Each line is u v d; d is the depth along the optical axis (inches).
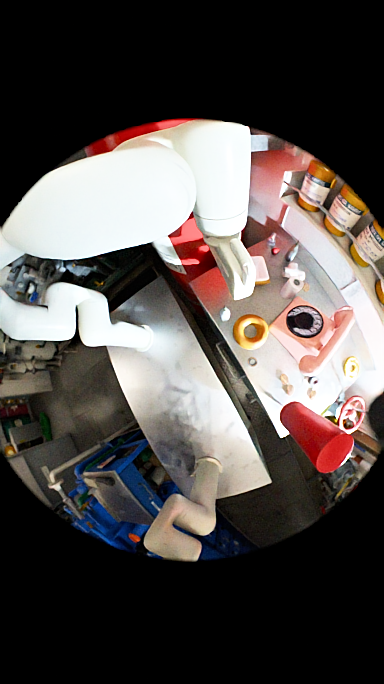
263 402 14.28
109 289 52.51
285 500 34.54
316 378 12.45
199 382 21.33
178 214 3.00
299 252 13.80
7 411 62.49
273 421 13.71
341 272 9.76
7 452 40.32
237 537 32.56
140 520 16.55
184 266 19.35
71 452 58.79
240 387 46.95
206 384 21.04
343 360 12.11
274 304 15.01
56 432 71.78
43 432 74.61
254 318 14.20
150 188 2.06
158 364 23.23
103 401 60.56
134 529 16.11
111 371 60.60
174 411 21.79
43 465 37.34
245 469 17.86
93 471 21.43
